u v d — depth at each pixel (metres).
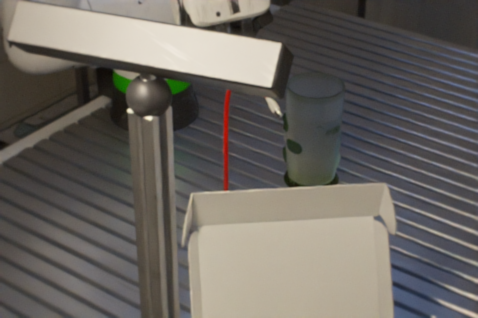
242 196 1.105
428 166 1.598
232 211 1.125
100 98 1.799
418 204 1.505
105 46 0.576
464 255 1.396
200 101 1.784
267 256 1.144
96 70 1.752
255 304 1.137
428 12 3.326
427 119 1.730
